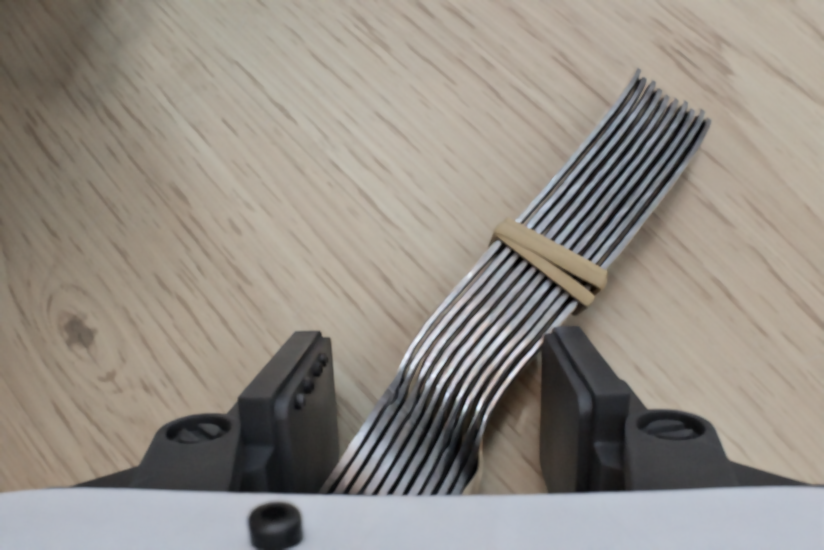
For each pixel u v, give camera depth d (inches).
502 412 5.36
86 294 5.83
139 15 6.56
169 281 5.81
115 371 5.64
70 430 5.53
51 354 5.72
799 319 5.37
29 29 6.65
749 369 5.30
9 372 5.70
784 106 5.86
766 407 5.21
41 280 5.90
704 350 5.37
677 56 6.05
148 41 6.47
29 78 6.48
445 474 4.35
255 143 6.09
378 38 6.28
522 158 5.88
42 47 6.57
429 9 6.33
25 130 6.32
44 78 6.46
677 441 2.98
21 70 6.51
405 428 4.46
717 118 5.87
